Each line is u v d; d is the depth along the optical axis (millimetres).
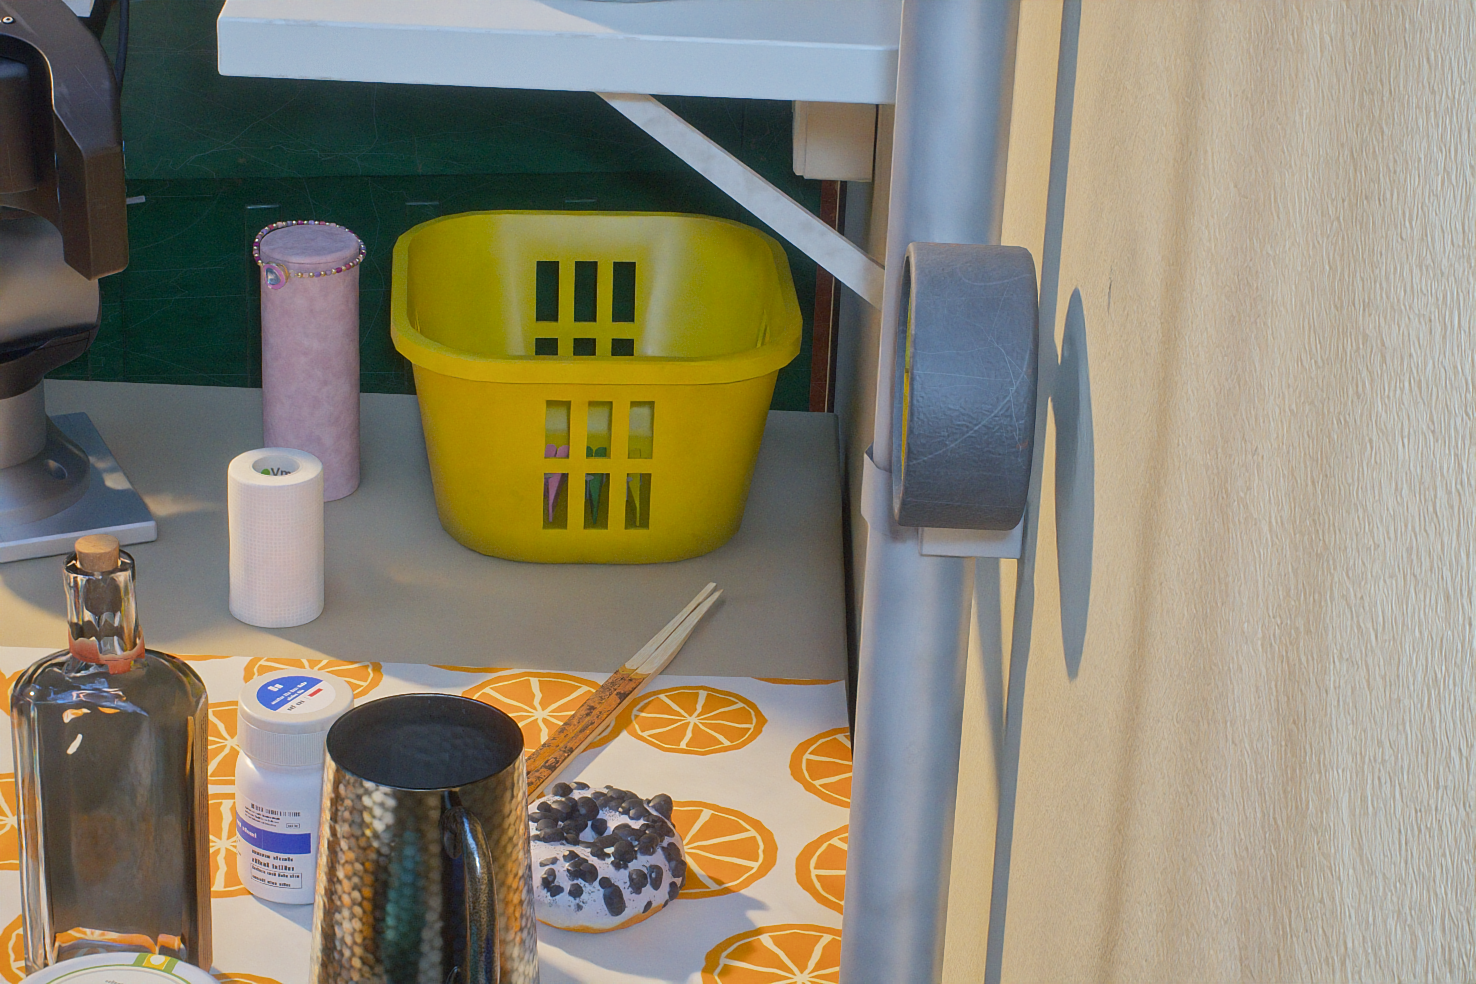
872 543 830
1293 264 456
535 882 1407
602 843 1420
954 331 705
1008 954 818
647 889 1413
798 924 1430
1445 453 358
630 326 1836
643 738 1563
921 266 715
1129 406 625
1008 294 710
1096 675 661
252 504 1618
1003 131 785
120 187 1337
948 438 706
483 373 1644
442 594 1684
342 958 1324
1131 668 608
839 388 2041
